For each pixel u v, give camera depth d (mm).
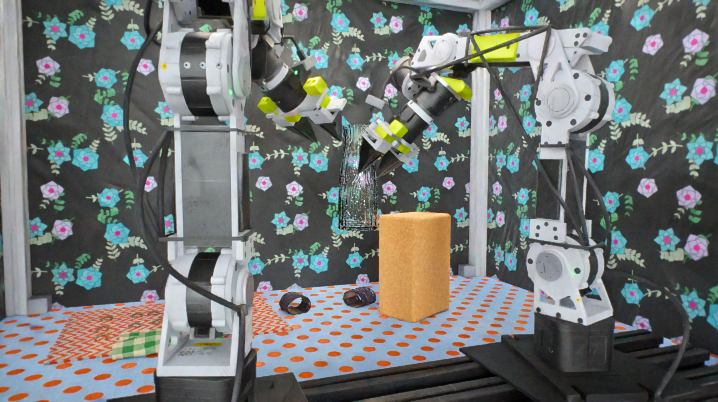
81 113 1080
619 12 987
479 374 669
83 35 1073
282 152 1248
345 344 860
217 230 479
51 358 779
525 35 623
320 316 1030
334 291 1252
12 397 651
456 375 656
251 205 1227
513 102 1315
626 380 586
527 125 1262
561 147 624
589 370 613
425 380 639
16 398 648
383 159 924
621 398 551
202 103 450
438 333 922
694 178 845
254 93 1214
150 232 1145
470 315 1042
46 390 673
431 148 1405
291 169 1259
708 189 822
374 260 1359
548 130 638
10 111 1007
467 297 1196
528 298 1188
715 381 621
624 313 987
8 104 1005
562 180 625
